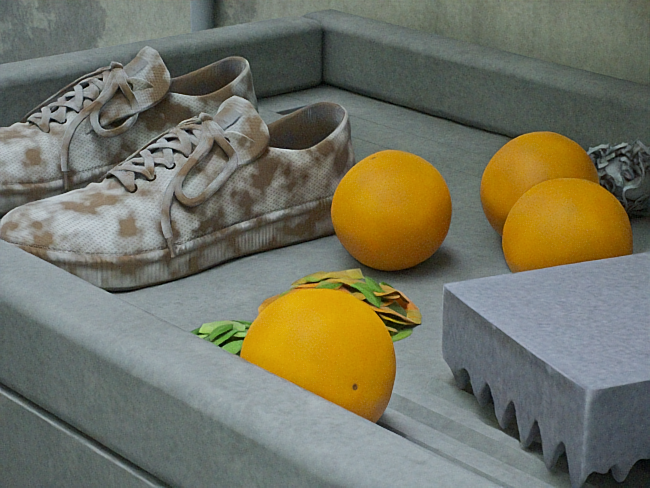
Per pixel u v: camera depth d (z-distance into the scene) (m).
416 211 0.950
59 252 0.934
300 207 1.019
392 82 1.327
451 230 1.053
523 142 0.993
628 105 1.151
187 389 0.698
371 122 1.289
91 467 0.769
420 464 0.628
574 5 1.222
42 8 1.781
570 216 0.897
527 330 0.751
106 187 0.977
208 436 0.689
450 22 1.322
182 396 0.699
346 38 1.358
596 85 1.176
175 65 1.282
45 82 1.209
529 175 0.979
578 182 0.915
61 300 0.782
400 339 0.886
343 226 0.964
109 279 0.941
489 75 1.244
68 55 1.246
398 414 0.800
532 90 1.215
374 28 1.342
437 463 0.629
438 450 0.752
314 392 0.717
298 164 1.006
